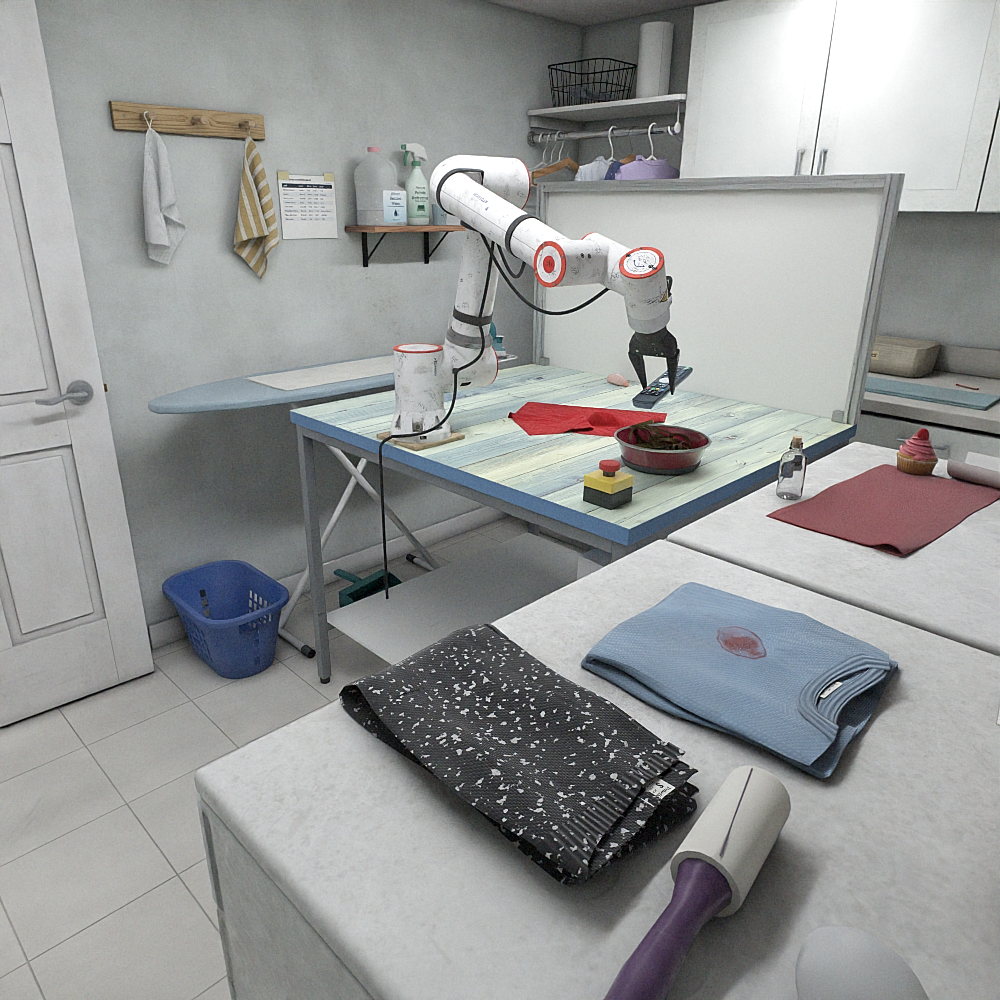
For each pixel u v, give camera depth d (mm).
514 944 476
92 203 2117
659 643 770
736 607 844
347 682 2412
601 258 1361
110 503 2208
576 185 2434
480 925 488
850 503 1195
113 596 2288
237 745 2126
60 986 1466
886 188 1799
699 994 446
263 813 577
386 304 2906
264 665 2458
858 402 1972
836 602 895
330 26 2466
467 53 2868
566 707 655
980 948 475
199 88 2235
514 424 1977
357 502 3057
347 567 3091
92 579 2244
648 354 1491
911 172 2234
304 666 2494
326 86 2509
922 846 552
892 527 1105
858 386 1956
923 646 806
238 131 2328
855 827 568
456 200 1492
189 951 1537
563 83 3044
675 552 1023
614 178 2837
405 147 2702
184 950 1539
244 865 579
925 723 684
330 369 2576
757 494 1235
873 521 1126
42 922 1596
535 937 480
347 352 2838
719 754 643
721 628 804
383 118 2689
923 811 584
